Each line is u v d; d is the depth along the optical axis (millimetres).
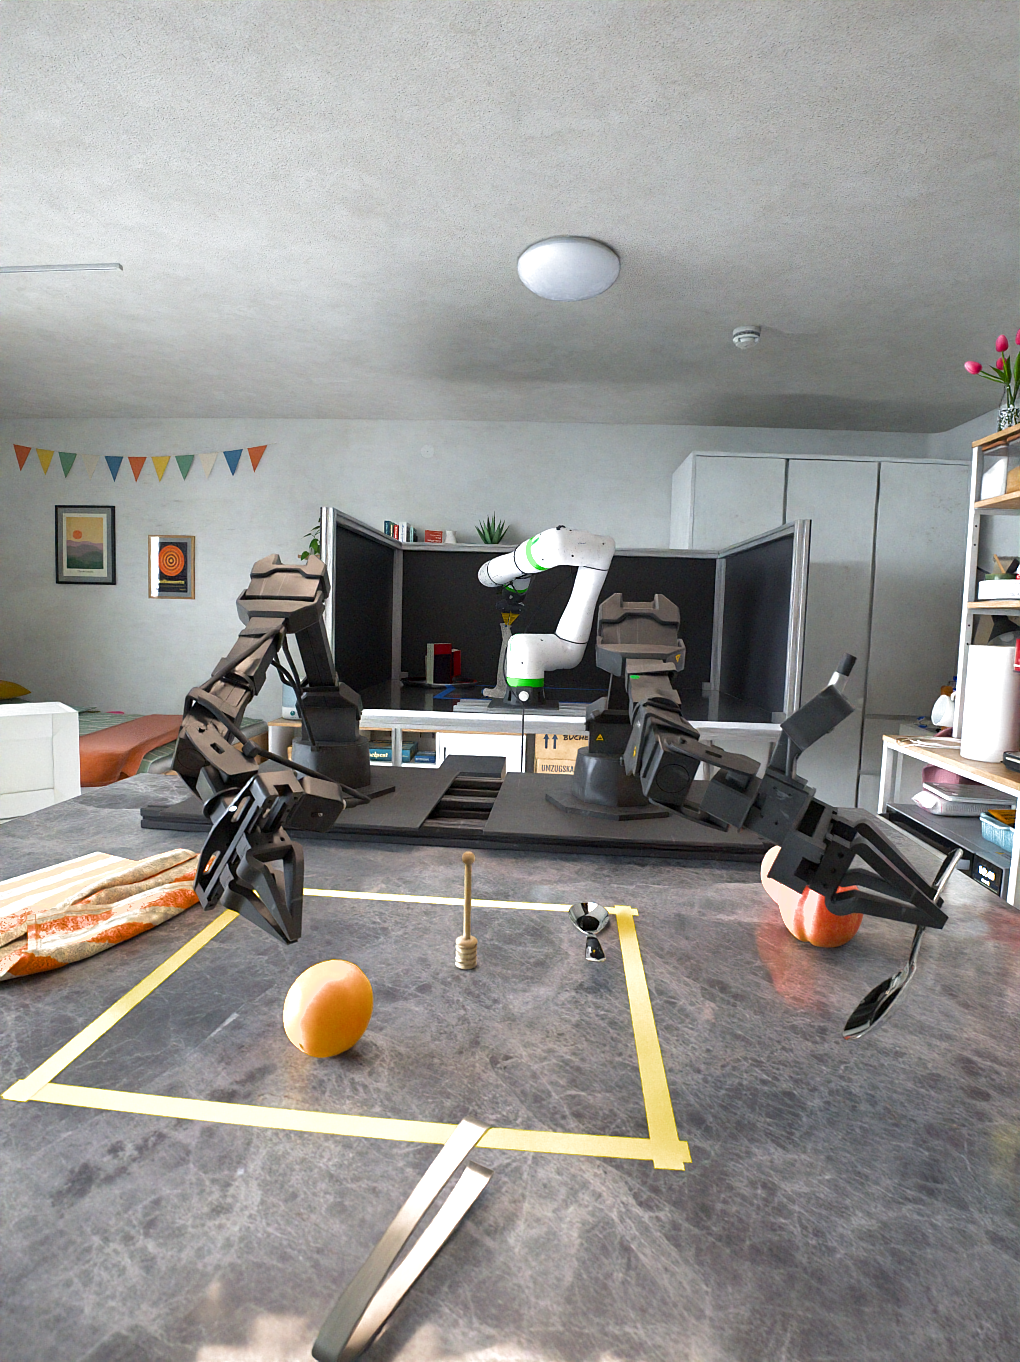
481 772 2836
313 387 3719
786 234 2089
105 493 4434
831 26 1319
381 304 2682
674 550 3536
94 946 652
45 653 4538
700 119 1608
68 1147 417
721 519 3662
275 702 4495
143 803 1177
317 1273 343
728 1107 478
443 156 1780
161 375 3557
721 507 3657
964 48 1347
